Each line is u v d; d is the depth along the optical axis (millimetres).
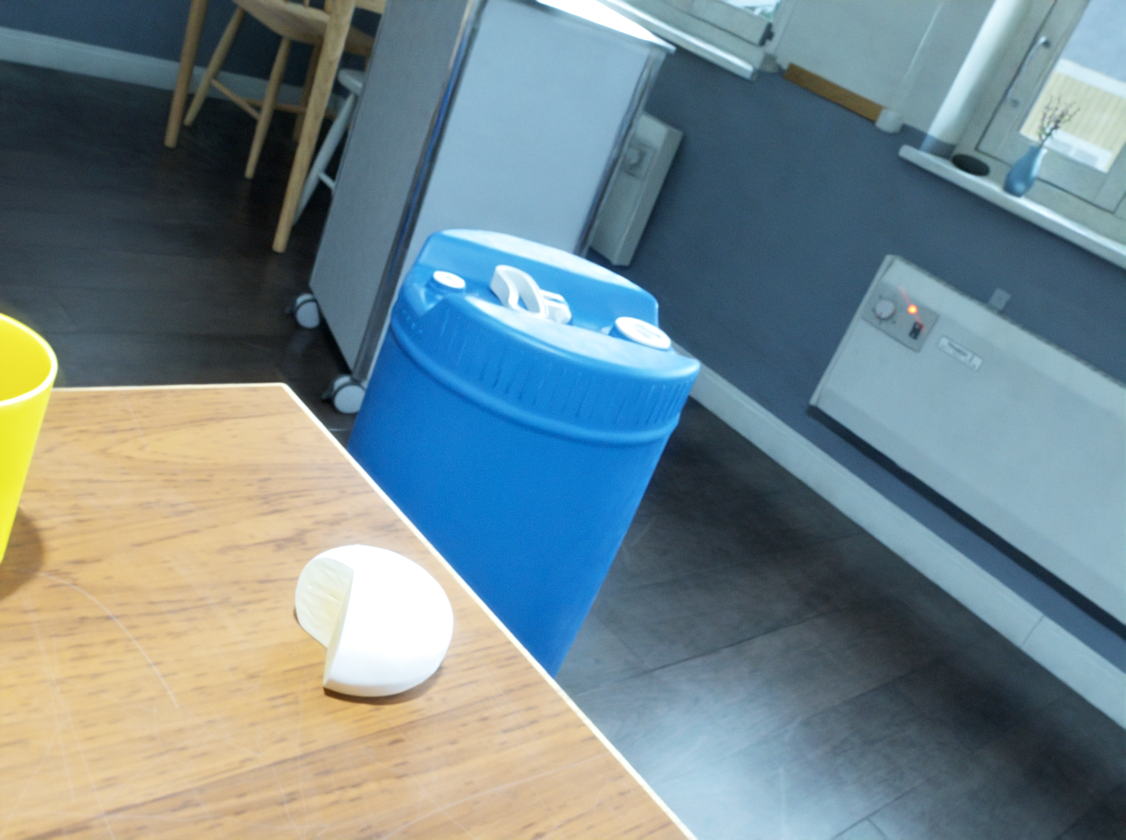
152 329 2193
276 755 386
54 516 453
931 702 2052
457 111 1927
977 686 2171
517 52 1912
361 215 2199
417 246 2040
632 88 2040
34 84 3237
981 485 2344
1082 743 2128
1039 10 2444
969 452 2359
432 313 1104
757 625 2061
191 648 416
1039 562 2276
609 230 3065
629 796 434
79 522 455
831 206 2673
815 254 2712
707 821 1540
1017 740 2047
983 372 2328
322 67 2582
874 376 2509
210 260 2596
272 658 427
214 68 3337
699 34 3114
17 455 356
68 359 1978
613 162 2104
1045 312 2324
